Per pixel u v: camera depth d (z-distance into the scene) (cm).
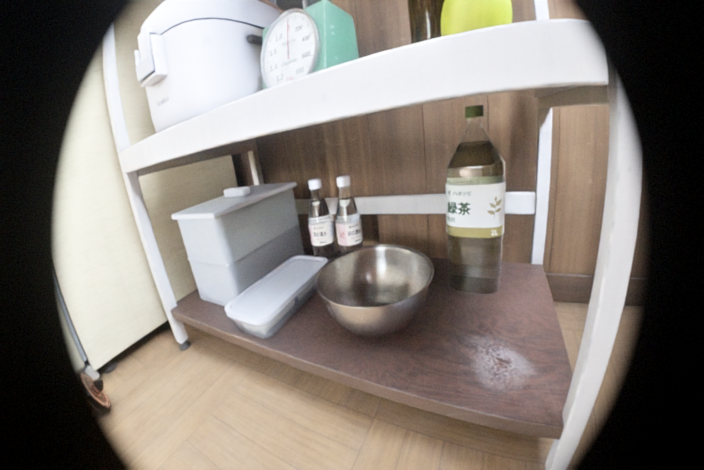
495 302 50.6
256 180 94.3
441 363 39.9
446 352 41.7
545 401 30.6
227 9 44.1
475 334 44.0
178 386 58.3
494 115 60.3
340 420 46.9
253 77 50.3
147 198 71.0
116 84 52.2
